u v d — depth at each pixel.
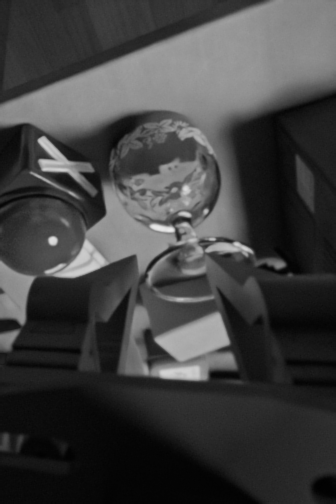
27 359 0.098
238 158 0.406
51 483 0.074
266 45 0.328
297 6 0.308
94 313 0.118
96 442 0.071
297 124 0.349
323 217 0.332
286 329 0.095
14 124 0.376
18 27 1.034
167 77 0.346
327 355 0.084
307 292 0.097
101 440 0.070
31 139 0.356
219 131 0.384
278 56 0.335
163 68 0.341
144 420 0.067
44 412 0.073
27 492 0.076
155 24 1.032
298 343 0.089
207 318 0.452
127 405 0.068
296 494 0.062
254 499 0.064
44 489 0.075
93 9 1.006
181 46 0.328
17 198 0.335
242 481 0.064
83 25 1.032
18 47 1.069
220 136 0.388
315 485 0.082
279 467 0.062
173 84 0.351
